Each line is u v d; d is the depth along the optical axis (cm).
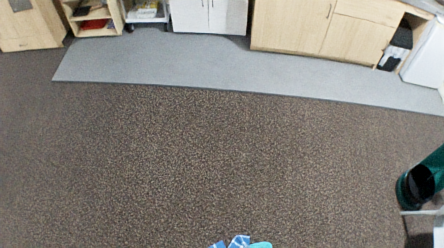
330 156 182.0
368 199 163.9
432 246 138.2
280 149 185.6
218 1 207.1
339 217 159.0
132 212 163.1
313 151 184.3
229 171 178.0
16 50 239.8
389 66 218.1
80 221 157.9
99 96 210.7
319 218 159.6
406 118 197.7
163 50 235.6
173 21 229.7
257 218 161.4
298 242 152.2
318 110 201.9
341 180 172.4
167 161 181.7
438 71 191.9
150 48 237.5
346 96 209.1
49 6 205.7
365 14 173.4
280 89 212.2
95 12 227.6
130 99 208.4
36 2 184.7
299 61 228.2
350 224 155.8
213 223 160.2
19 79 225.8
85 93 212.7
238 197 168.8
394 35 187.7
